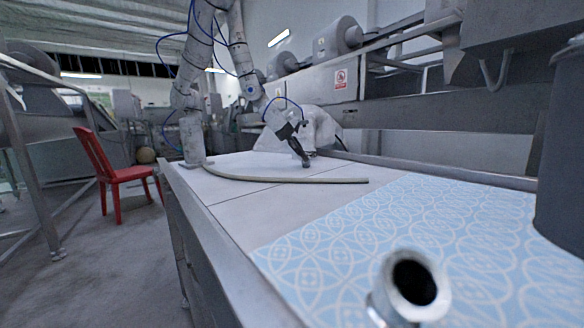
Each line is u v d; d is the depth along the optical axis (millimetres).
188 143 839
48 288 1116
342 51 1672
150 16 9242
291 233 336
